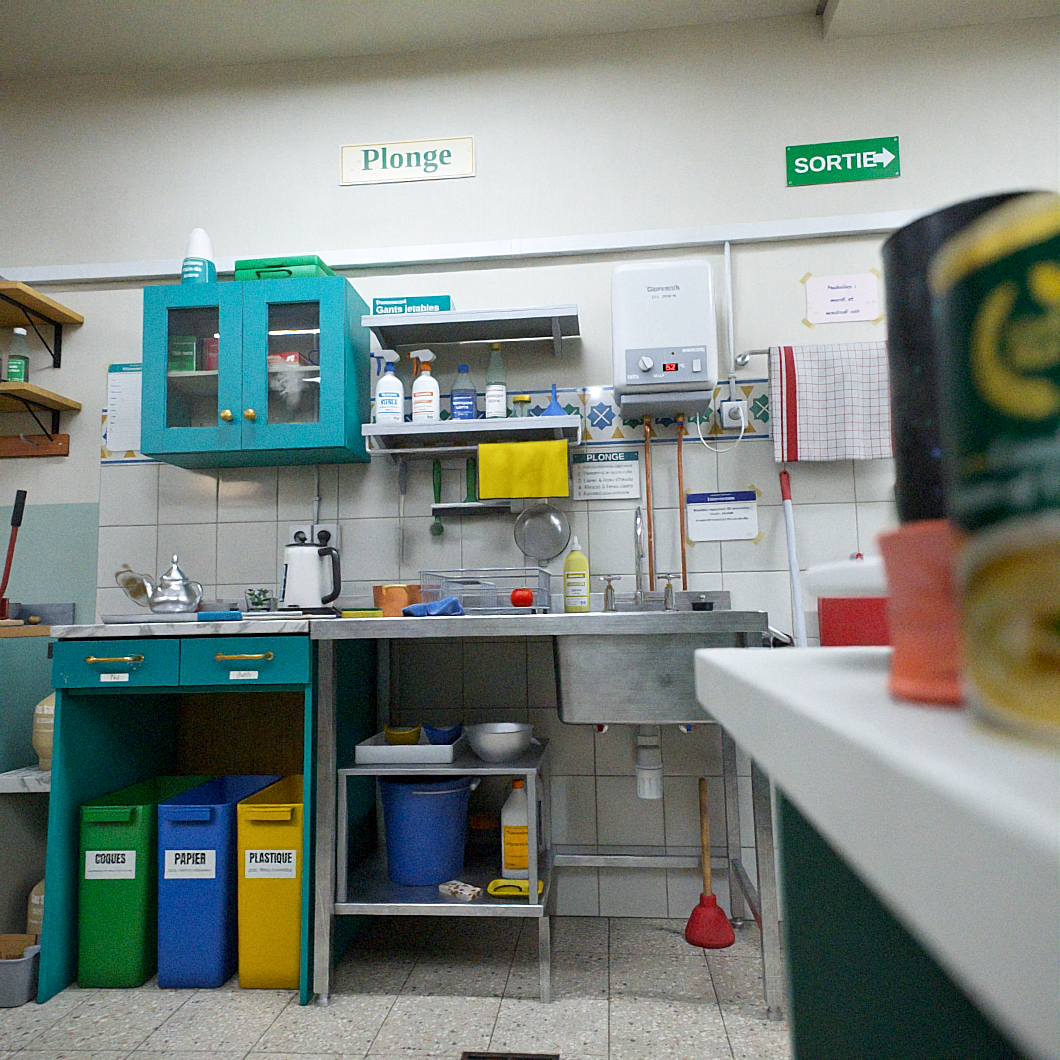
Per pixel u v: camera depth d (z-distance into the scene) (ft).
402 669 8.221
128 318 8.924
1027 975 0.425
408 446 8.446
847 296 8.144
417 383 7.924
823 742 0.807
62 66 9.119
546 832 7.639
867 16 8.117
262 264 8.002
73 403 8.727
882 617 7.606
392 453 8.264
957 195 8.142
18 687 7.824
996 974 0.459
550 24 8.532
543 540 7.910
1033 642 0.593
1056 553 0.580
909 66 8.318
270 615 6.567
